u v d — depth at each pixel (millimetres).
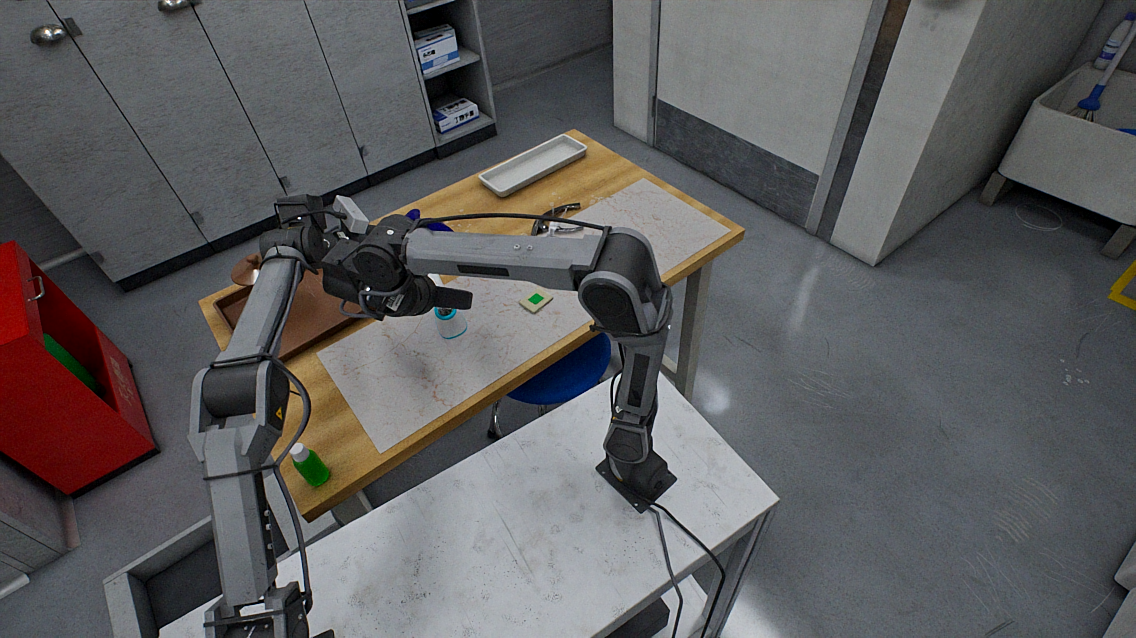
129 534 1637
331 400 1006
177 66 2022
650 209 1329
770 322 2052
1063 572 1436
